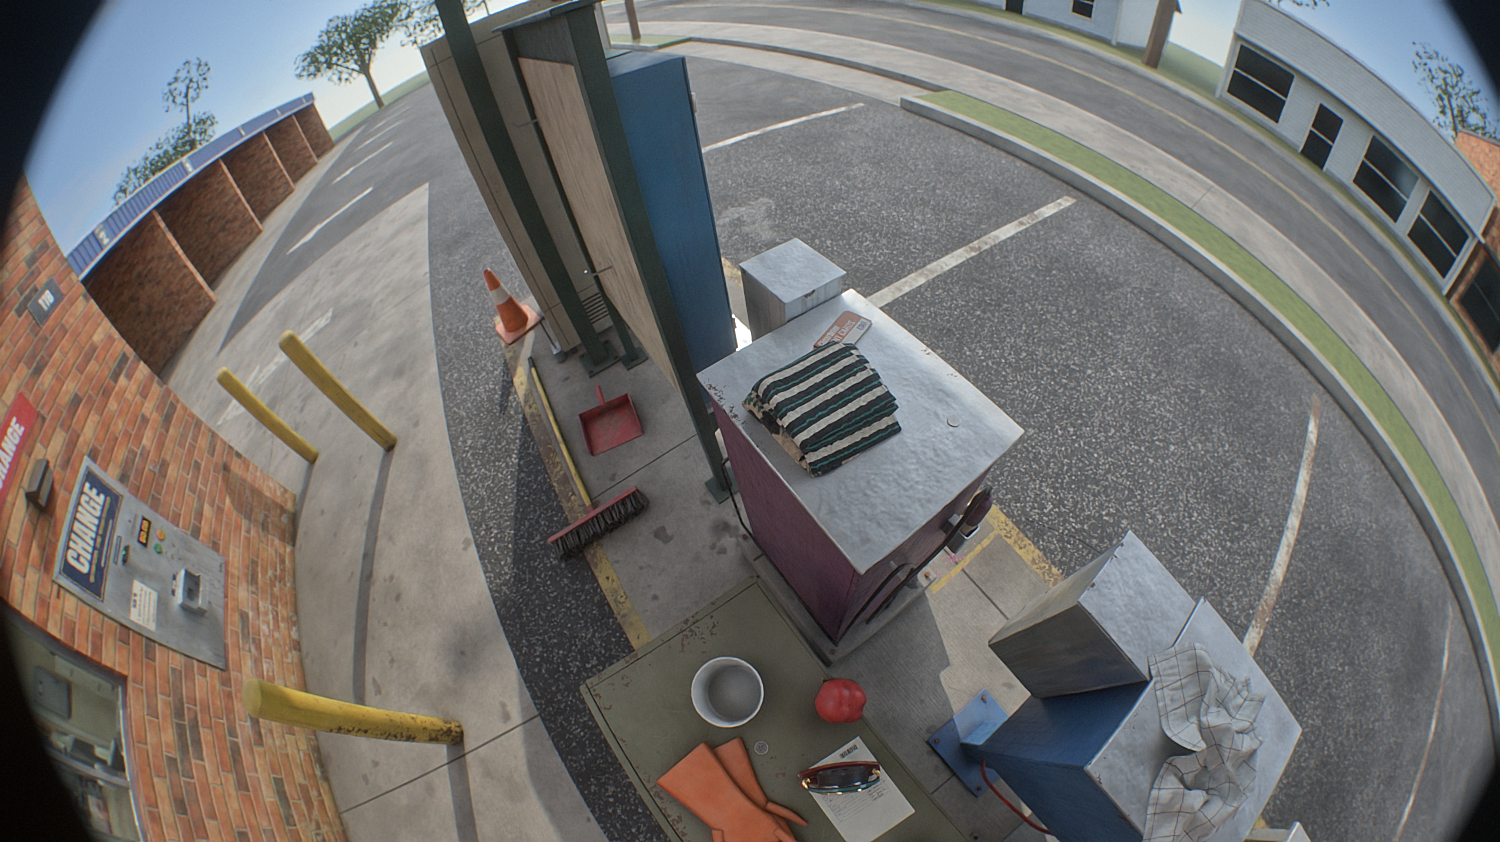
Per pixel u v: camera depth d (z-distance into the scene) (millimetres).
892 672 1475
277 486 1912
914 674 1462
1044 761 533
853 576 740
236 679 927
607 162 765
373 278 3527
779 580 1513
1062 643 617
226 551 1237
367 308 3200
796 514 840
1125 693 504
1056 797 554
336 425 2395
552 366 2437
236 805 503
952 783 1221
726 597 847
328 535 1904
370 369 2677
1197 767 335
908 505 702
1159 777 363
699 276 1178
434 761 1281
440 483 2059
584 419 2178
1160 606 508
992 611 1554
